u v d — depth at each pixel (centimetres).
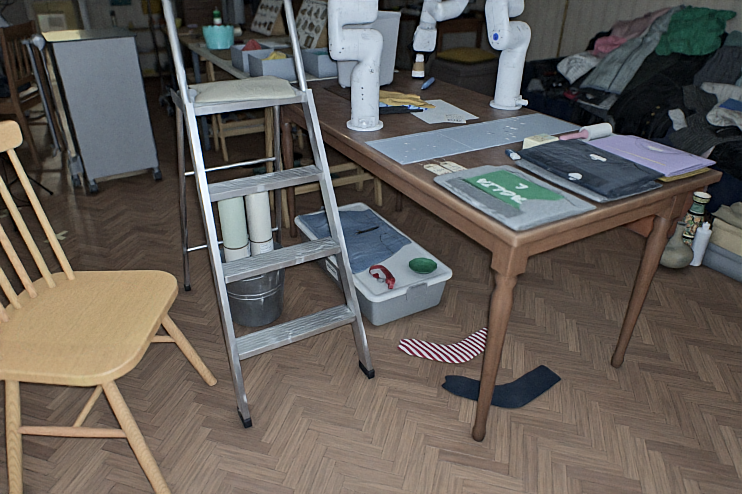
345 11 154.5
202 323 199.8
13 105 320.6
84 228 267.6
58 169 340.6
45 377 112.6
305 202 298.4
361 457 147.2
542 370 177.4
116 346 120.6
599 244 258.5
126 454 146.7
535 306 212.0
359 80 164.5
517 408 163.8
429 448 150.1
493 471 143.4
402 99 192.9
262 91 146.7
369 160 168.4
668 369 179.7
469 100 209.4
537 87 363.1
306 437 153.1
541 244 123.4
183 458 145.9
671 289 223.7
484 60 466.2
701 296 219.2
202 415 159.8
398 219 280.4
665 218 149.3
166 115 456.8
